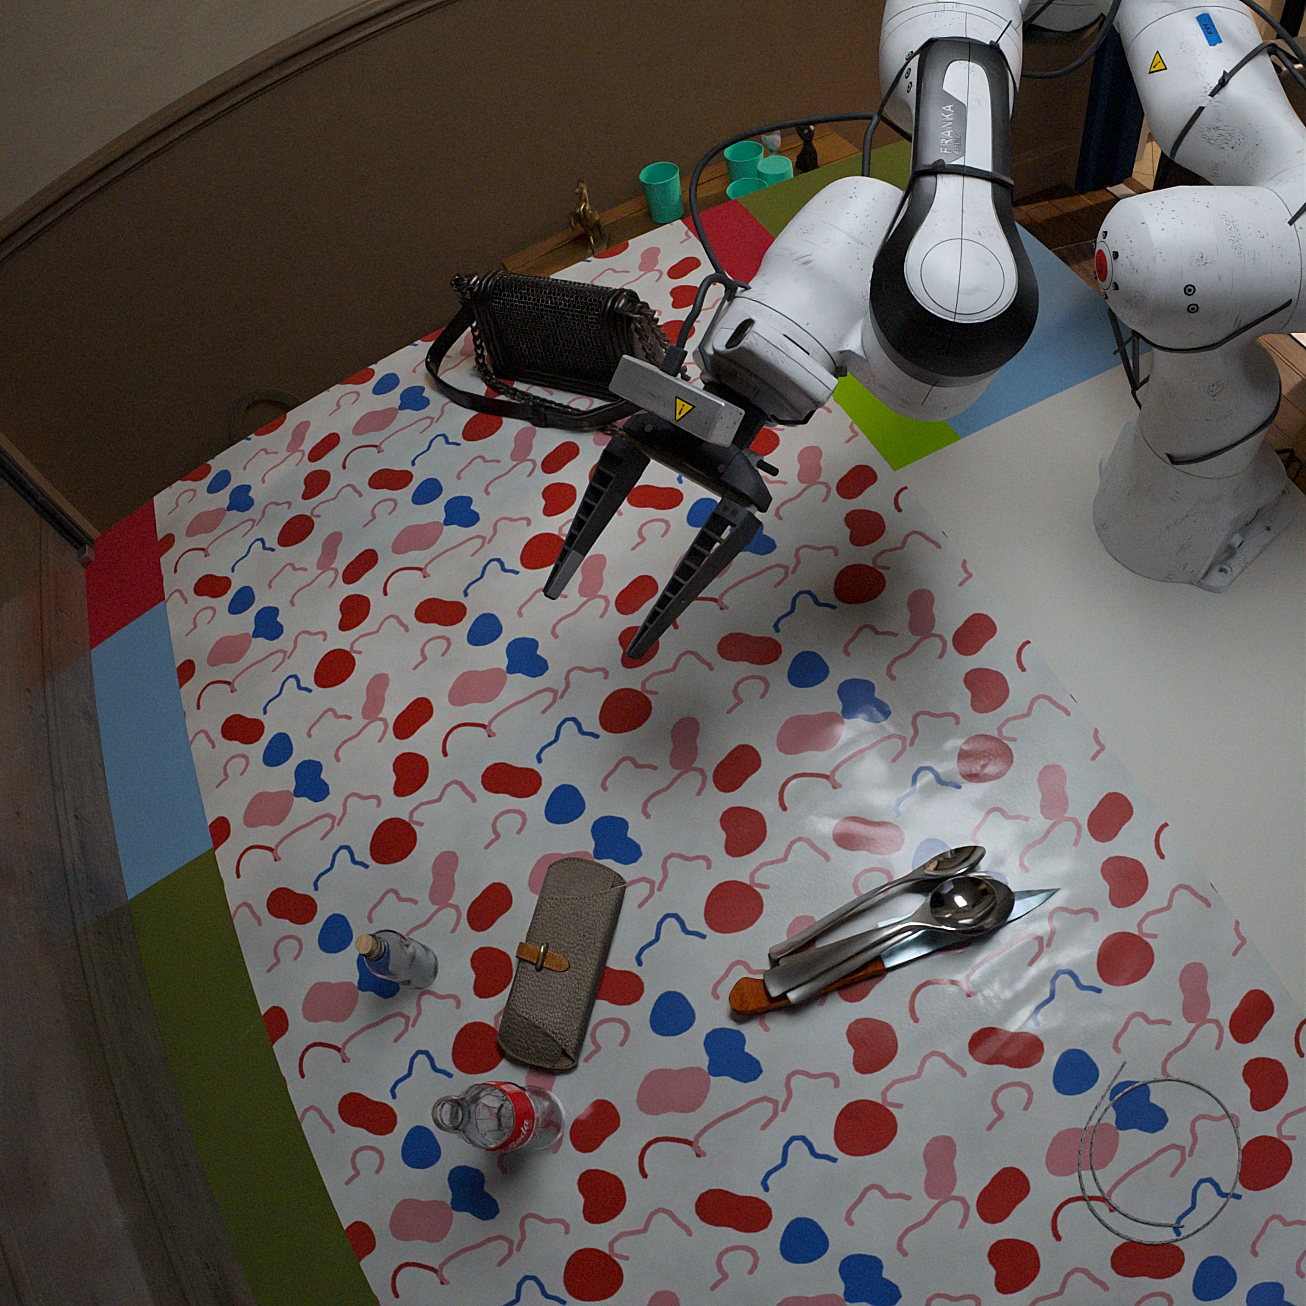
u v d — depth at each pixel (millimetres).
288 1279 612
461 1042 707
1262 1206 629
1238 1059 683
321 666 867
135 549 952
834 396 990
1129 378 770
